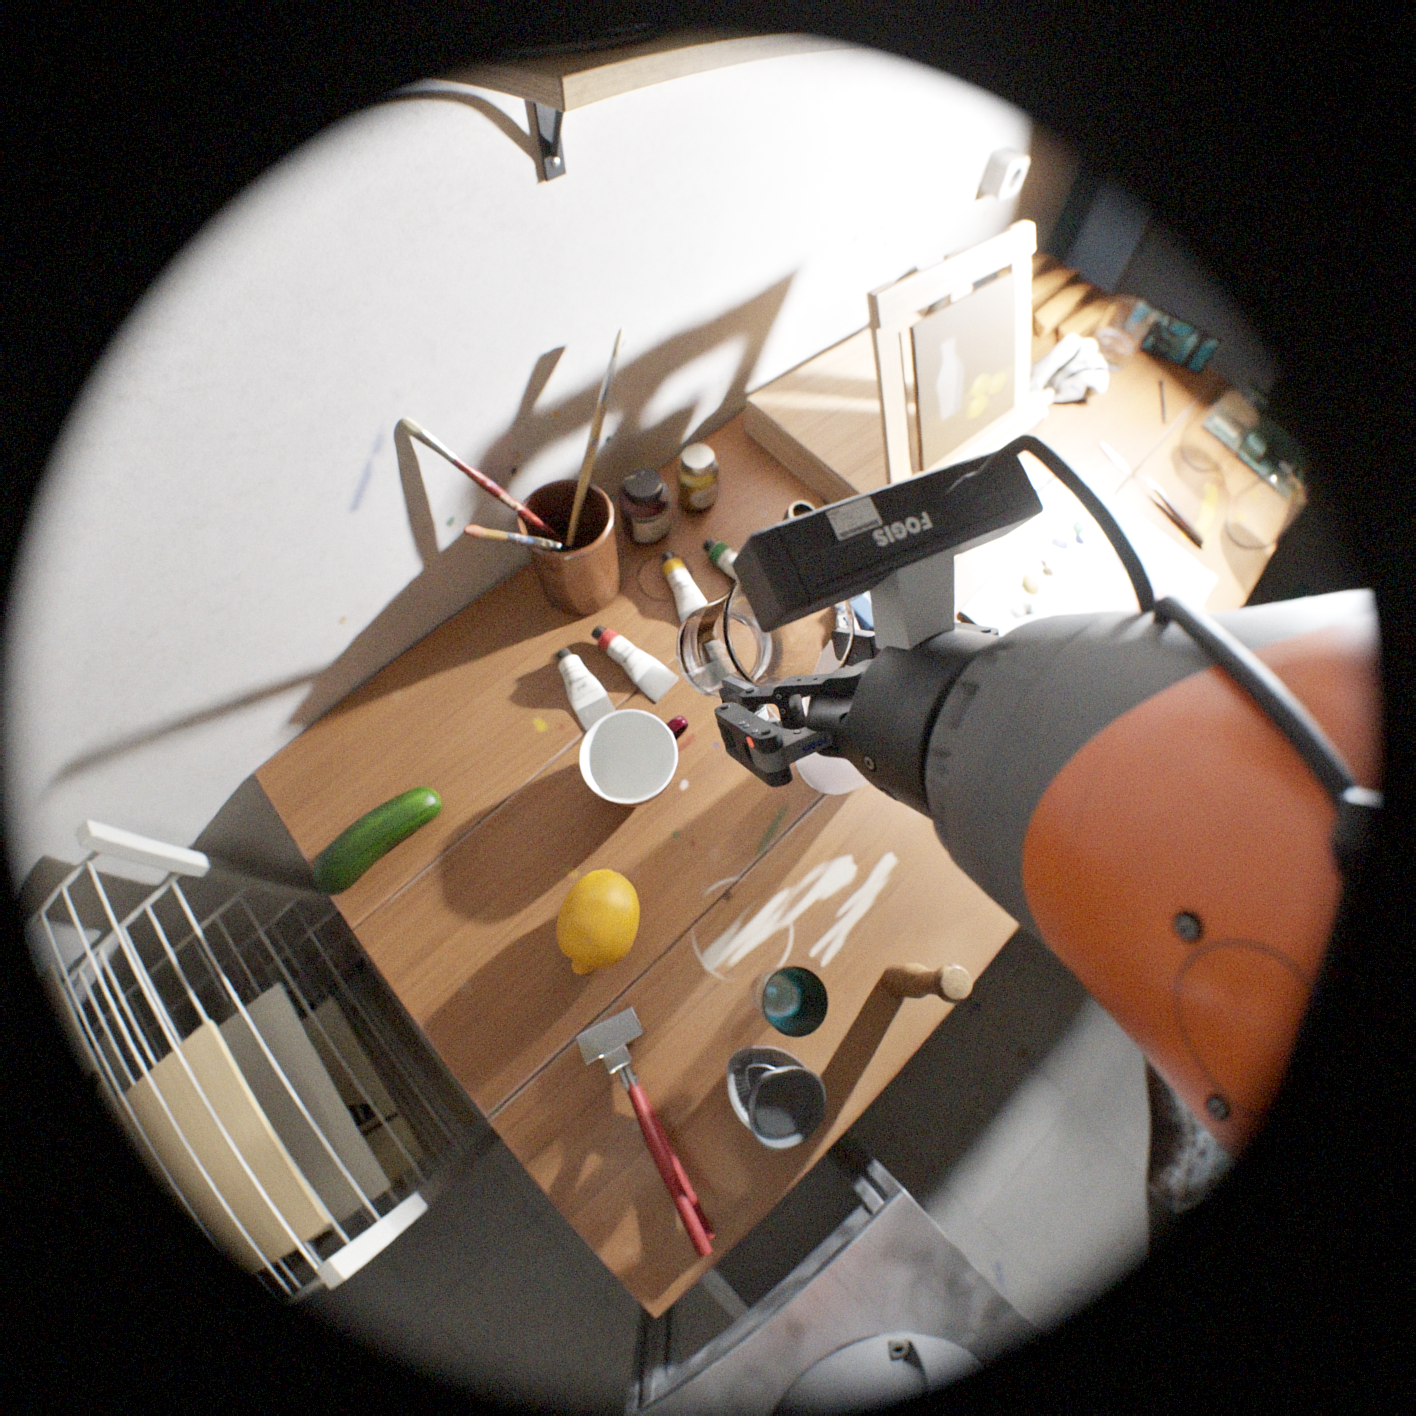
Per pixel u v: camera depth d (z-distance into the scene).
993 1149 1.199
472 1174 1.177
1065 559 0.761
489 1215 1.149
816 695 0.285
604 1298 1.096
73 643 0.403
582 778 0.657
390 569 0.609
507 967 0.588
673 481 0.802
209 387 0.364
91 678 0.434
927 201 0.770
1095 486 0.808
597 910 0.540
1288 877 0.083
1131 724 0.124
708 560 0.758
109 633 0.424
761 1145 0.482
